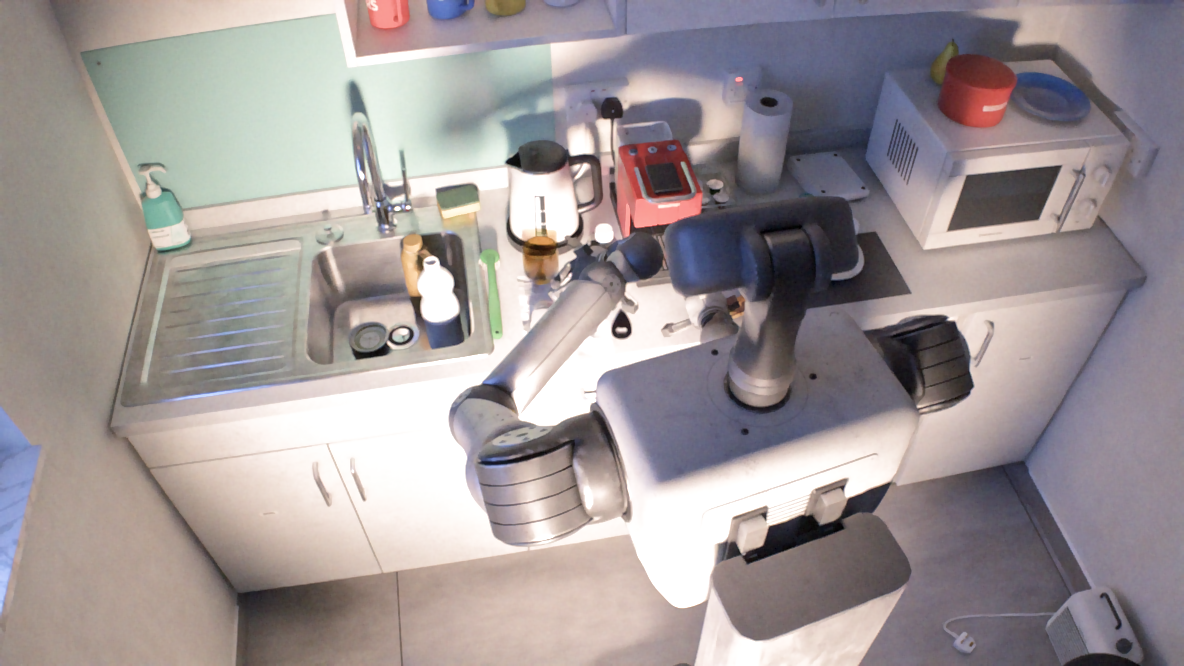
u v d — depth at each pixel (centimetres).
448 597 238.0
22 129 145.7
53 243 153.9
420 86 191.0
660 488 81.1
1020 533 248.2
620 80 198.8
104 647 150.0
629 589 239.3
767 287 73.5
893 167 204.7
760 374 82.8
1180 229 180.6
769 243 73.5
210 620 206.4
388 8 152.6
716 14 156.2
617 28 154.9
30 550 131.0
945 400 96.1
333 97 188.8
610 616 234.0
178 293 191.9
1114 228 202.7
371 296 212.8
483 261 192.3
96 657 146.2
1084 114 186.3
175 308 188.7
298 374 174.9
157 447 177.3
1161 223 186.3
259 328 184.2
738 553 92.3
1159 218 186.7
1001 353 208.5
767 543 94.2
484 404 115.1
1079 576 232.3
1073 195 185.6
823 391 88.2
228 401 170.6
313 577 227.5
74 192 165.1
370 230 204.2
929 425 226.9
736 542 89.6
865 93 214.8
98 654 147.2
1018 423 235.9
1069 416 231.0
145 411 169.0
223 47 174.9
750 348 82.2
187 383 173.9
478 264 194.4
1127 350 204.0
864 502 95.9
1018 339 205.5
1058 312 200.4
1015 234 198.1
